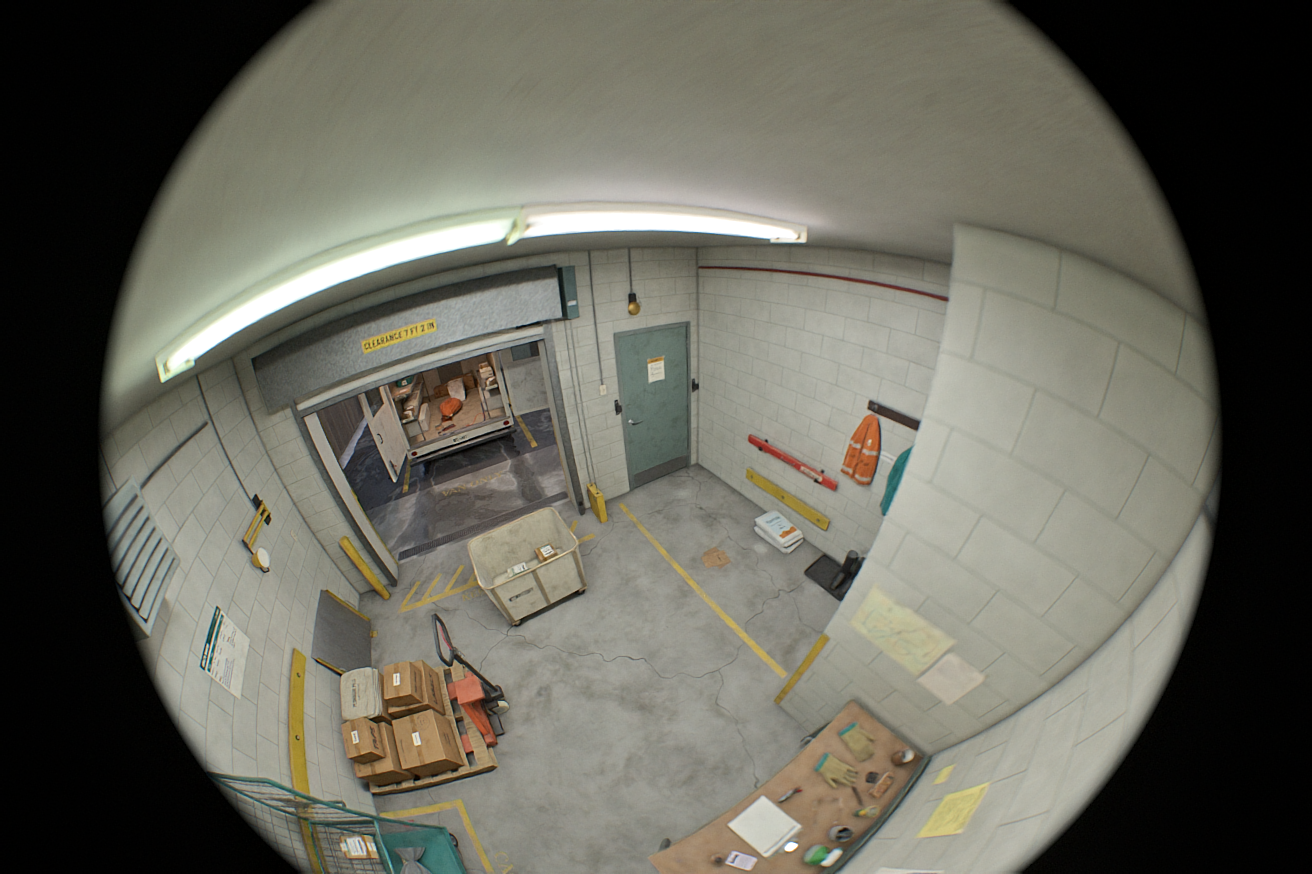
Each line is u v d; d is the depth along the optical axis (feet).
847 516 9.623
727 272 10.723
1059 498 1.498
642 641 8.544
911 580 3.112
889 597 3.429
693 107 0.831
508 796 4.365
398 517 13.037
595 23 0.338
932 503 2.749
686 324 12.688
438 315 6.783
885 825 1.887
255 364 4.113
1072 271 0.972
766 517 11.954
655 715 6.598
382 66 0.236
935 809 1.402
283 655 3.491
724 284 11.061
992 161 0.573
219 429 3.427
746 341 11.180
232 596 2.627
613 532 12.508
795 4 0.234
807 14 0.258
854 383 8.194
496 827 3.552
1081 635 1.097
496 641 8.303
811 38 0.343
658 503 13.902
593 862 3.153
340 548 8.055
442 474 16.232
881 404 7.630
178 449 1.828
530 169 1.373
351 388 6.875
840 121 0.772
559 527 10.392
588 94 0.691
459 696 5.460
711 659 7.933
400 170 0.851
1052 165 0.323
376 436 11.198
